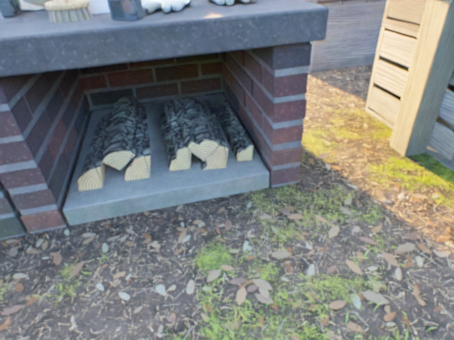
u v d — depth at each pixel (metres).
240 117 1.268
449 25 0.870
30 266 0.789
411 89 1.018
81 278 0.752
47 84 0.946
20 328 0.656
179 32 0.666
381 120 1.330
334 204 0.922
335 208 0.908
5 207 0.818
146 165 0.951
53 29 0.645
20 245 0.849
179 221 0.895
